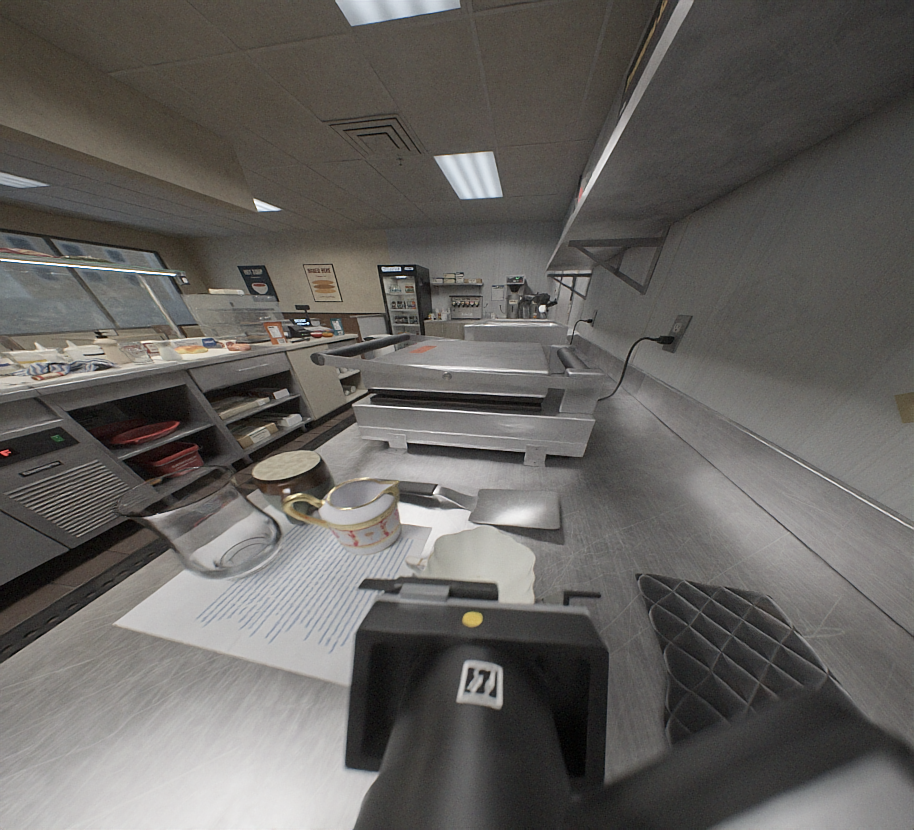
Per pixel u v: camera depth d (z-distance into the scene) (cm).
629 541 31.9
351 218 410.1
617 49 138.7
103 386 106.9
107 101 155.0
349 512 25.8
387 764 7.5
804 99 30.6
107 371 107.0
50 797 15.3
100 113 153.1
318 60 145.3
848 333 32.5
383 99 172.8
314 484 34.9
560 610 12.3
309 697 19.2
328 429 226.4
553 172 267.1
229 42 135.0
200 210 375.9
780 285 42.0
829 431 33.2
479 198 331.2
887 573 24.6
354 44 135.9
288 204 353.5
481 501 38.0
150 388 120.7
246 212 245.2
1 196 328.4
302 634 22.8
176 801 15.1
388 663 11.9
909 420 26.5
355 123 193.7
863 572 26.2
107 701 19.0
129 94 162.8
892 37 23.5
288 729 17.7
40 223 383.4
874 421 29.2
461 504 37.1
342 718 18.2
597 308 149.1
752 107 31.9
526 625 11.2
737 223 52.7
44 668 20.7
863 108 32.0
